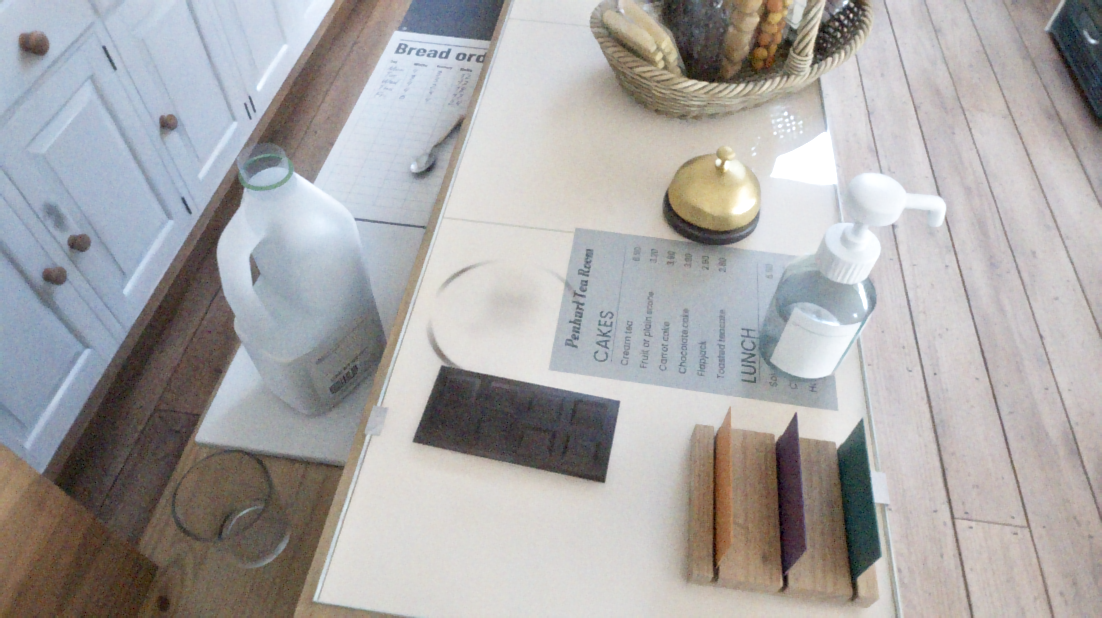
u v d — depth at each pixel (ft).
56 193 4.908
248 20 7.035
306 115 8.069
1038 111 8.442
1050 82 8.815
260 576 2.023
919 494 5.453
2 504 1.440
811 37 2.082
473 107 2.338
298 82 8.154
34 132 4.614
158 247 6.065
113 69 5.258
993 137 8.118
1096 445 5.741
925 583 5.043
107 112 5.306
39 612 1.577
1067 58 8.953
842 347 1.562
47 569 1.587
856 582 1.355
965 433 5.784
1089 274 6.875
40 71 4.535
